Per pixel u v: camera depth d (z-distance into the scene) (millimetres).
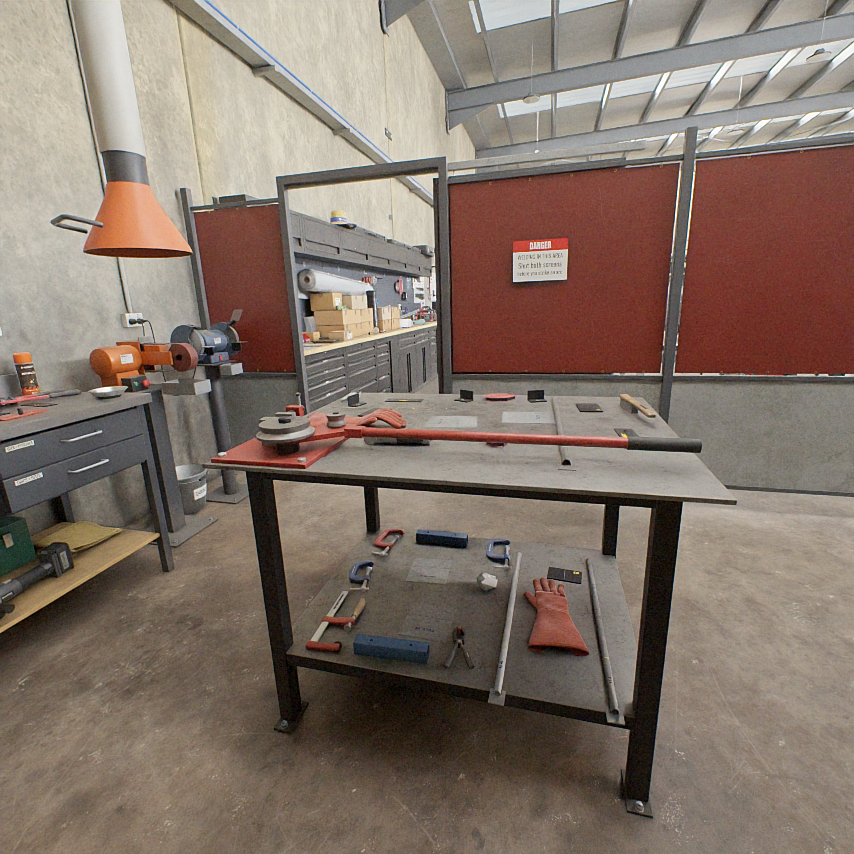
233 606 1996
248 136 3778
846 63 10717
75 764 1319
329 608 1551
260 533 1262
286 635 1357
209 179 3367
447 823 1136
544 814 1148
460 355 2867
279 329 3147
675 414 2630
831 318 2326
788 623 1775
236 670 1642
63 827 1158
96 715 1478
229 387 3372
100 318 2587
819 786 1190
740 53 8894
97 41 1203
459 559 1817
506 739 1348
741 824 1111
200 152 3274
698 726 1367
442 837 1107
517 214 2580
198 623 1896
